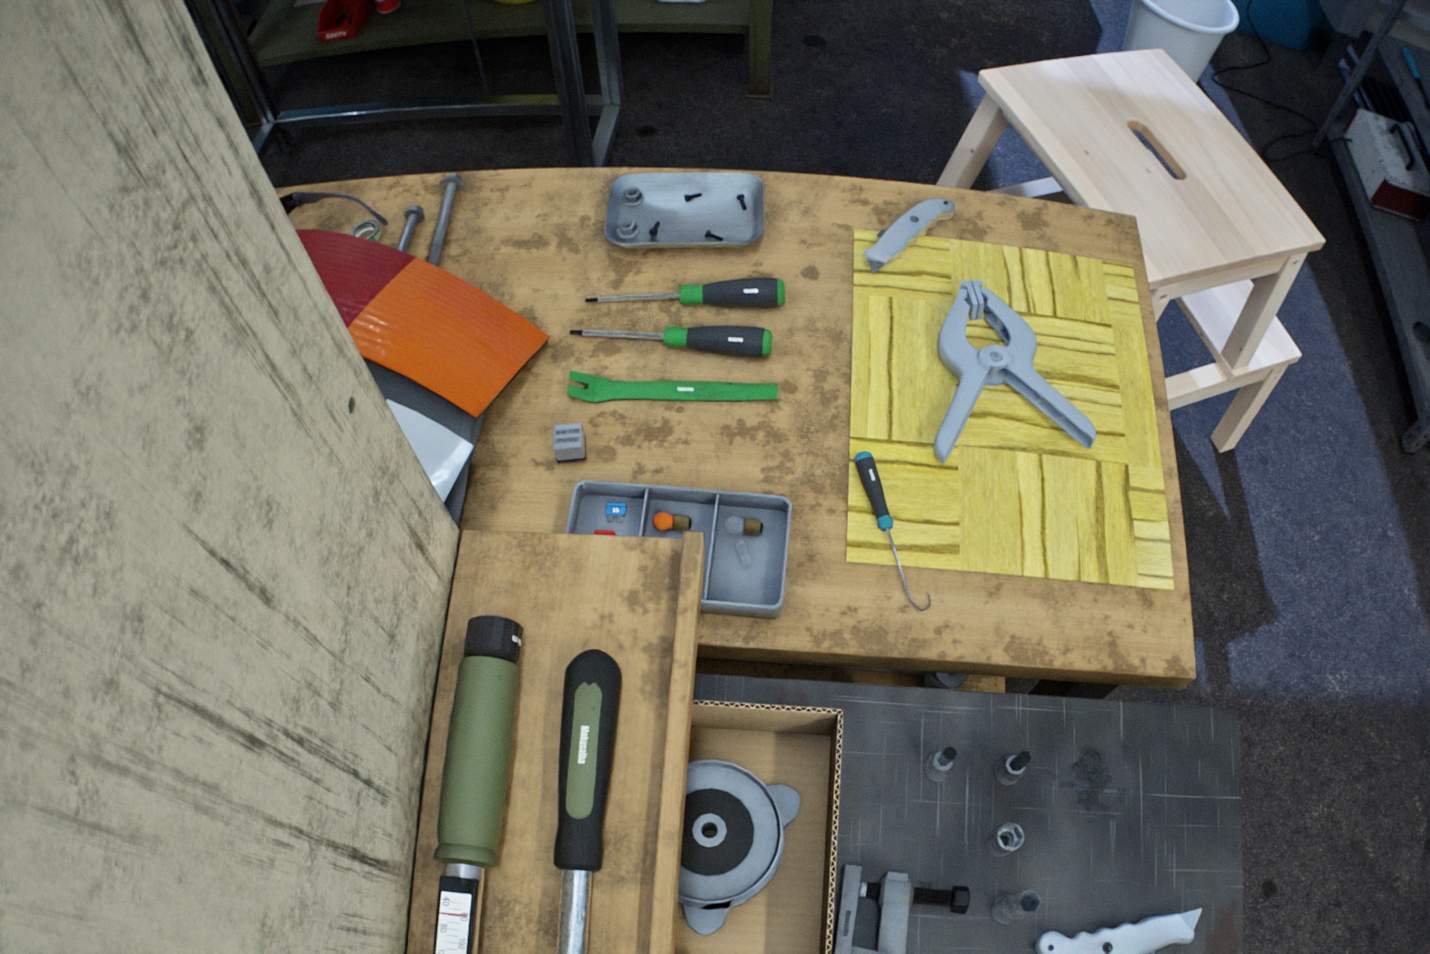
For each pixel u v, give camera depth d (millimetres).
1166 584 961
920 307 1041
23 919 217
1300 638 1860
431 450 920
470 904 527
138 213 237
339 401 415
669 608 607
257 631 361
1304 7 2220
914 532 969
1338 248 2153
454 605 605
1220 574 1891
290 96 2239
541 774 579
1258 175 1344
